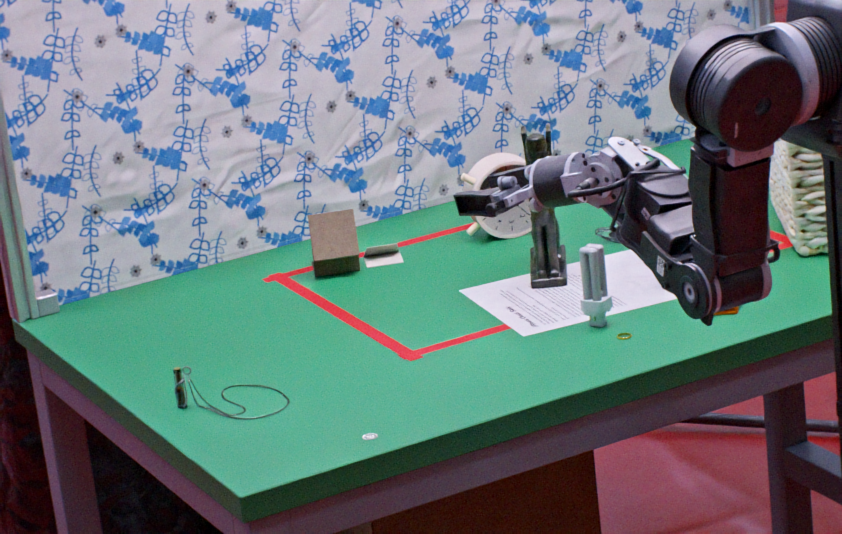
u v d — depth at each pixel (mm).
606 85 3652
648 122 3703
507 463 2804
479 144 3572
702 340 2926
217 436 2808
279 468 2699
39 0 3206
